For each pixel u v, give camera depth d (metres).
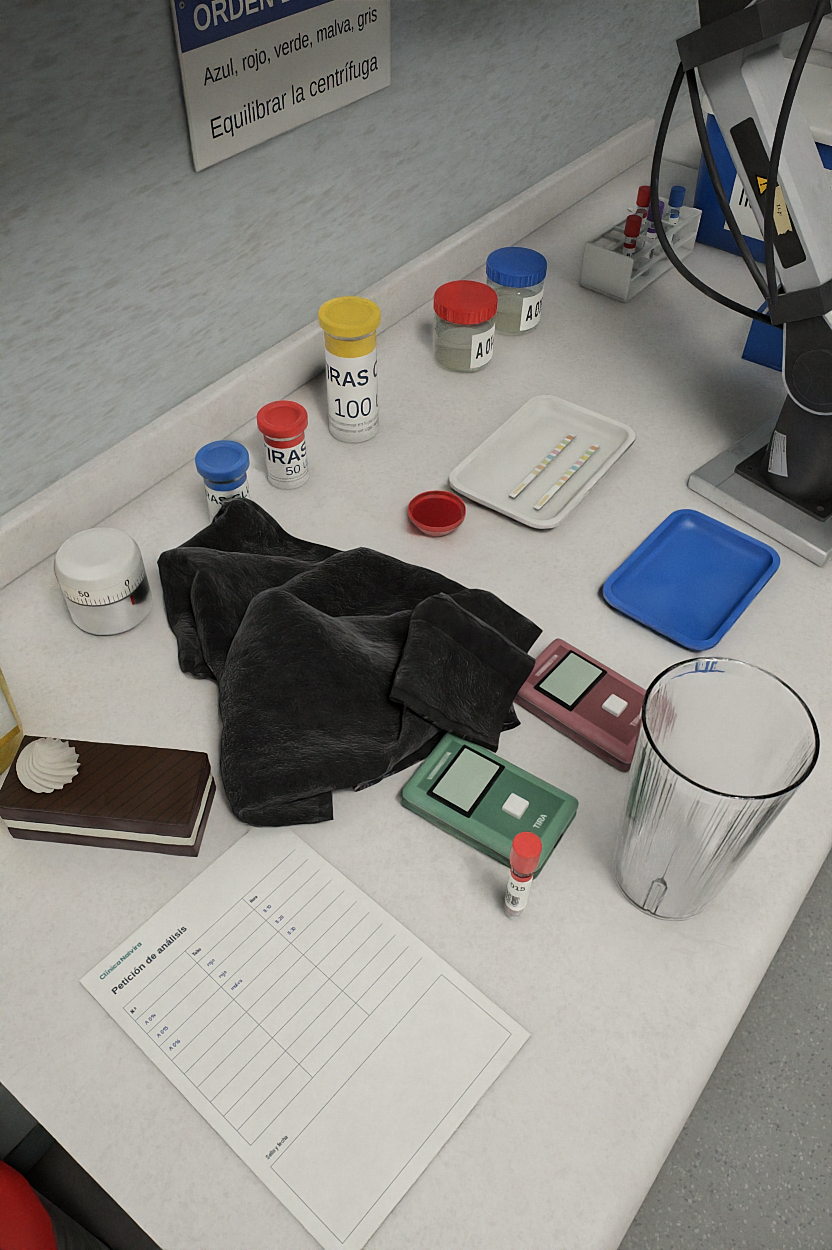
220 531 0.750
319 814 0.605
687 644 0.706
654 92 1.290
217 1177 0.478
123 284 0.729
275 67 0.742
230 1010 0.531
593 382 0.950
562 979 0.548
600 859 0.600
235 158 0.760
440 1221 0.466
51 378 0.716
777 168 0.616
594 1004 0.539
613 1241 0.468
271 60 0.735
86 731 0.660
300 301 0.905
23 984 0.541
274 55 0.735
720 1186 1.271
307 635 0.647
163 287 0.763
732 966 0.555
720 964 0.555
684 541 0.794
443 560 0.777
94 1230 1.226
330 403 0.858
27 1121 1.216
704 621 0.734
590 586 0.760
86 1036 0.523
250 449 0.871
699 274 1.101
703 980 0.549
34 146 0.619
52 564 0.768
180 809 0.572
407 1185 0.474
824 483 0.790
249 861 0.593
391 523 0.806
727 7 0.623
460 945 0.561
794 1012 1.428
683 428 0.902
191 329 0.809
